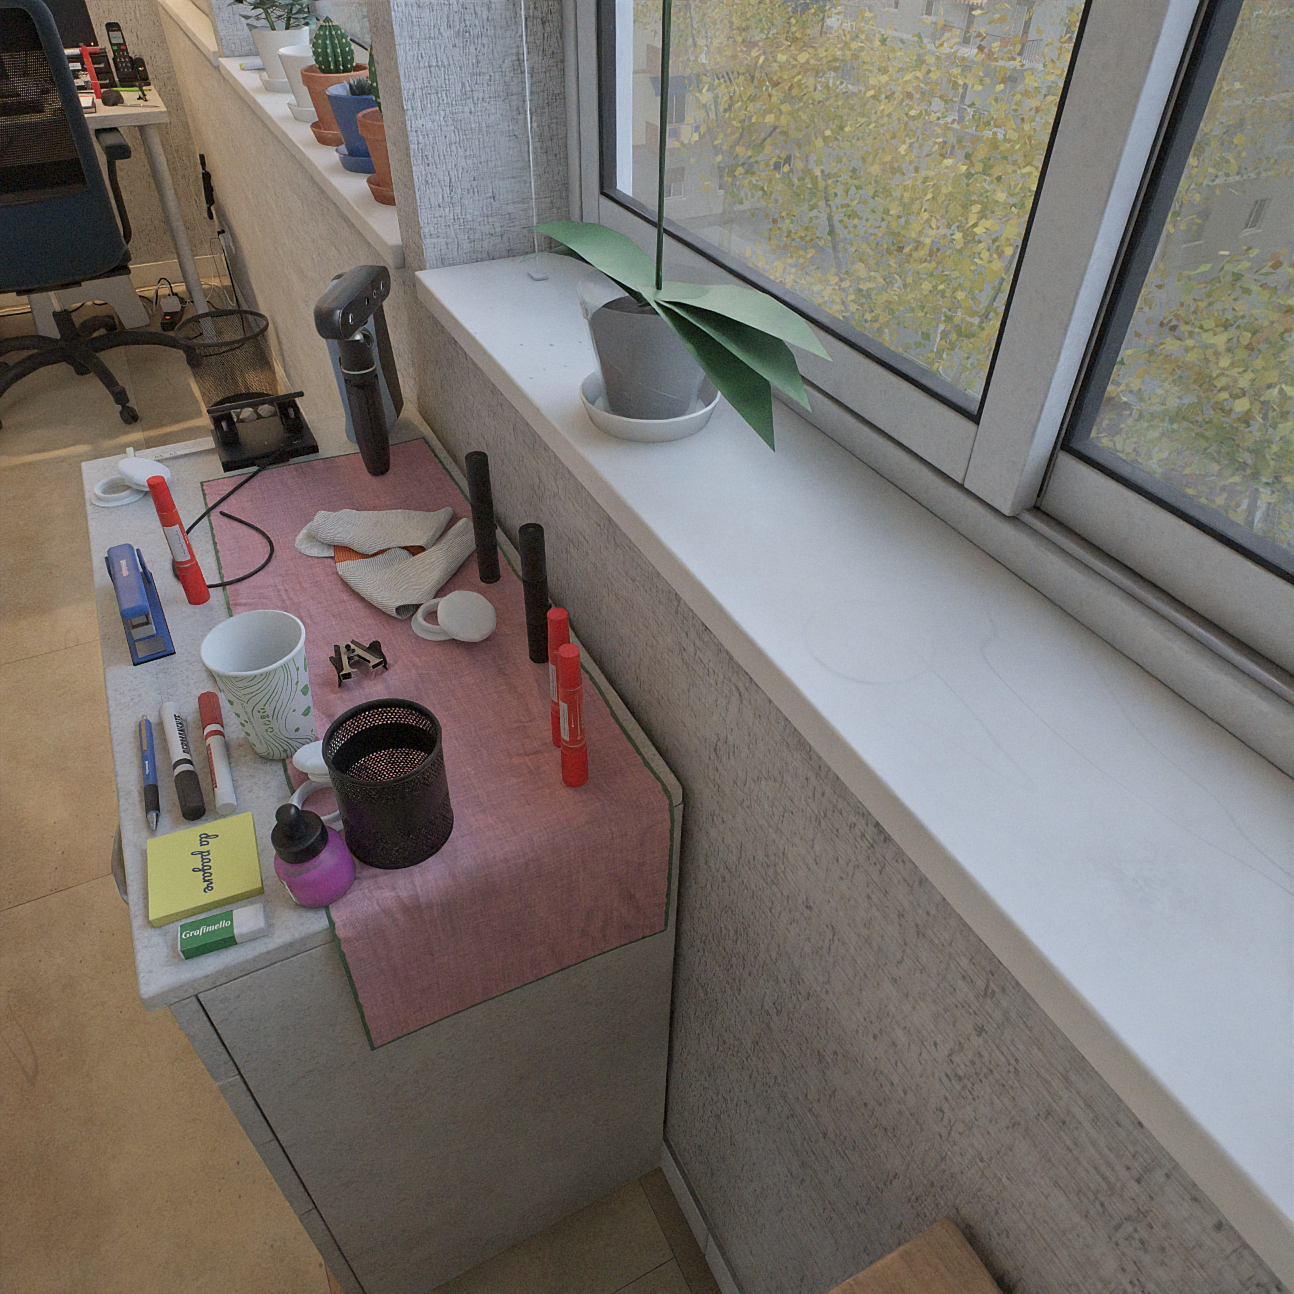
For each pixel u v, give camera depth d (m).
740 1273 1.110
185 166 3.604
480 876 0.720
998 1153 0.527
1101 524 0.597
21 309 3.577
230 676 0.717
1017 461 0.609
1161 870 0.455
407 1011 0.777
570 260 1.108
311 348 2.202
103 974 1.493
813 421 0.795
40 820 1.725
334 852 0.675
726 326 0.674
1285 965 0.417
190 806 0.737
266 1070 0.747
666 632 0.745
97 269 2.669
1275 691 0.507
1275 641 0.516
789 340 0.643
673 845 0.806
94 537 1.049
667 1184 1.267
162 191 3.027
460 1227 1.100
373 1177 0.932
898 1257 0.557
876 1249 0.722
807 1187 0.820
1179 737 0.523
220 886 0.691
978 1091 0.527
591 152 1.027
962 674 0.561
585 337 0.937
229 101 2.252
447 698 0.856
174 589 0.978
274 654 0.798
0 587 2.257
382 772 0.757
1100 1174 0.451
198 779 0.770
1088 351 0.569
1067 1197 0.480
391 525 1.054
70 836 1.698
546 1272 1.188
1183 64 0.472
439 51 0.960
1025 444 0.599
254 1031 0.711
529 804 0.762
